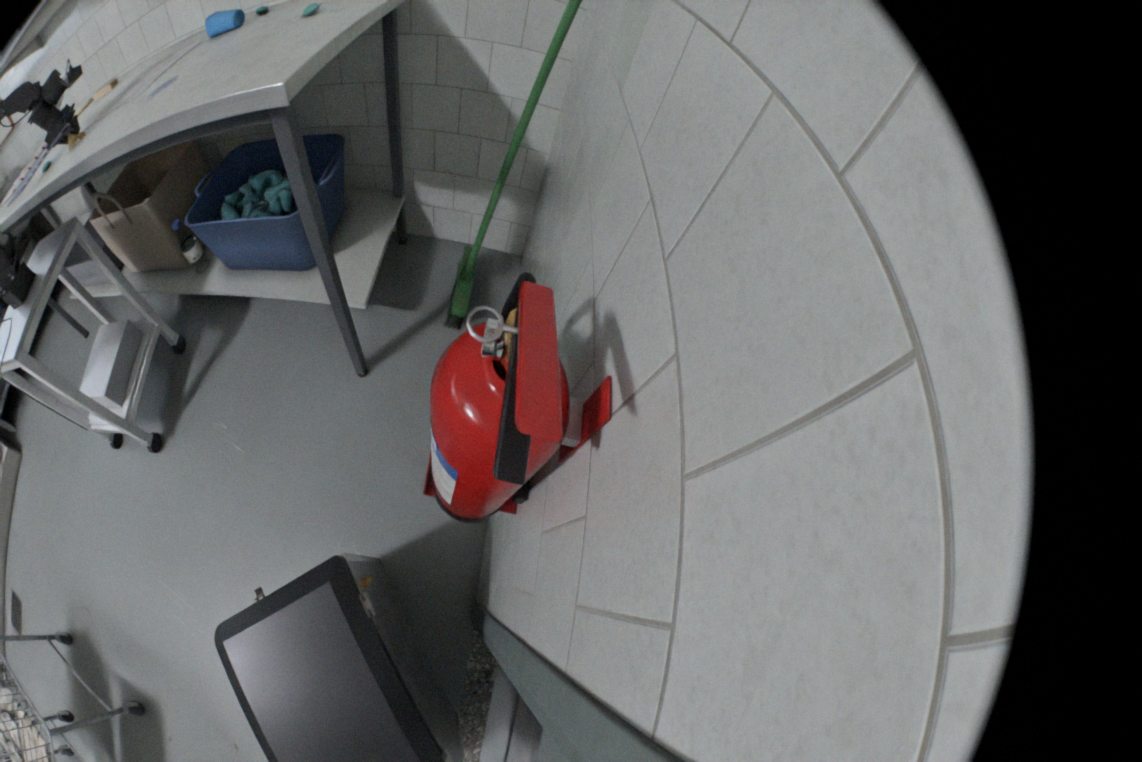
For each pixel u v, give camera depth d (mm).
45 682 702
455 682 965
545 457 332
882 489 54
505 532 754
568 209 572
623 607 224
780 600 95
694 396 181
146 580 936
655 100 219
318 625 545
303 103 794
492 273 1303
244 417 1106
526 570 519
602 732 190
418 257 1300
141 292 972
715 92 130
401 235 1271
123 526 968
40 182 289
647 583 201
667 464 203
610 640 230
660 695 156
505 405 235
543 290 225
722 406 153
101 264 616
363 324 1214
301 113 829
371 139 936
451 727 747
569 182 581
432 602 1018
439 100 792
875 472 58
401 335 1212
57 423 1020
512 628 530
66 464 984
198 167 824
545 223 822
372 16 398
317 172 974
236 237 823
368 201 1089
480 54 641
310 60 316
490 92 746
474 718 941
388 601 837
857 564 61
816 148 66
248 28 393
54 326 1145
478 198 1120
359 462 1100
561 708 264
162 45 433
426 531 1066
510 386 236
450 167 1017
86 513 953
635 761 146
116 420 795
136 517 983
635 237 280
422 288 1265
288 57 318
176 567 963
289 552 1018
